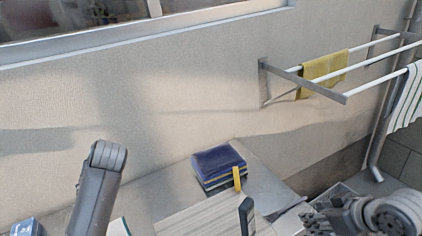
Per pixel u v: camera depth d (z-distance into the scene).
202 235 0.766
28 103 0.703
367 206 0.432
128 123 0.879
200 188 0.933
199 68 0.912
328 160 1.747
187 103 0.959
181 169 1.028
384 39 1.166
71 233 0.430
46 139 0.771
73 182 0.884
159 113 0.920
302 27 1.055
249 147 1.263
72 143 0.816
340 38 1.204
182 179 0.980
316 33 1.111
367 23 1.248
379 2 1.217
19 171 0.778
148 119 0.910
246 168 0.950
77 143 0.824
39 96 0.707
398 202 0.372
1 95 0.665
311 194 1.876
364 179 2.052
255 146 1.282
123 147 0.513
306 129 1.432
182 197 0.905
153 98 0.880
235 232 0.764
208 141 1.107
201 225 0.796
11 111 0.692
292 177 1.616
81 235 0.430
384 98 1.715
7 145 0.728
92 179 0.464
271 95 1.161
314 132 1.488
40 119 0.736
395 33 1.227
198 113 1.007
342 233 0.482
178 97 0.927
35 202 0.852
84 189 0.458
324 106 1.411
